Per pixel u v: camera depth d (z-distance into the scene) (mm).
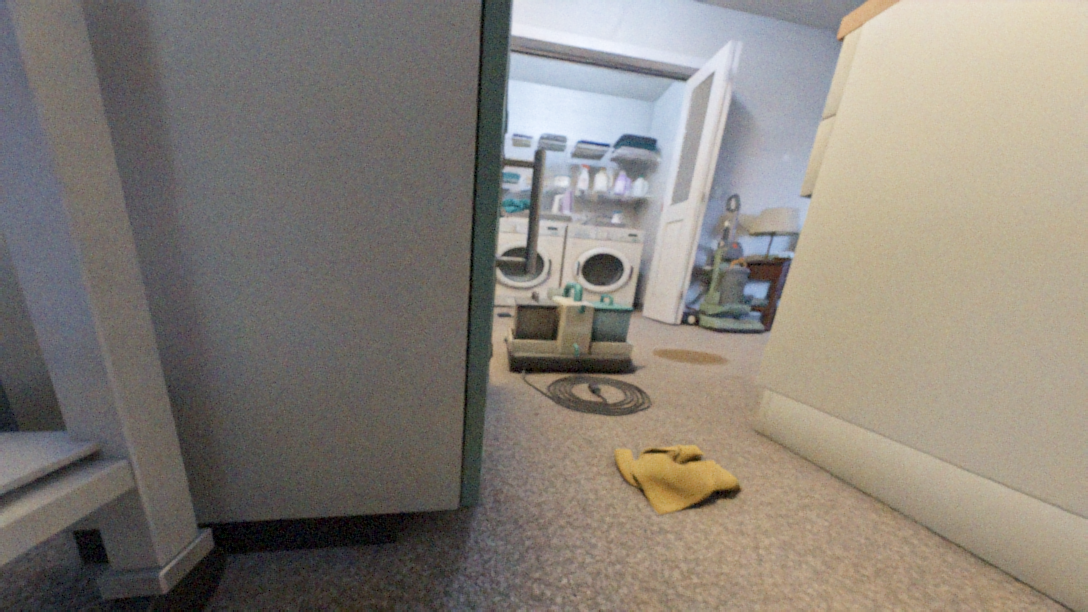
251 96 212
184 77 204
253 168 222
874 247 455
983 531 350
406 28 213
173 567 219
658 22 1824
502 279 2357
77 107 157
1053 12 321
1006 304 341
